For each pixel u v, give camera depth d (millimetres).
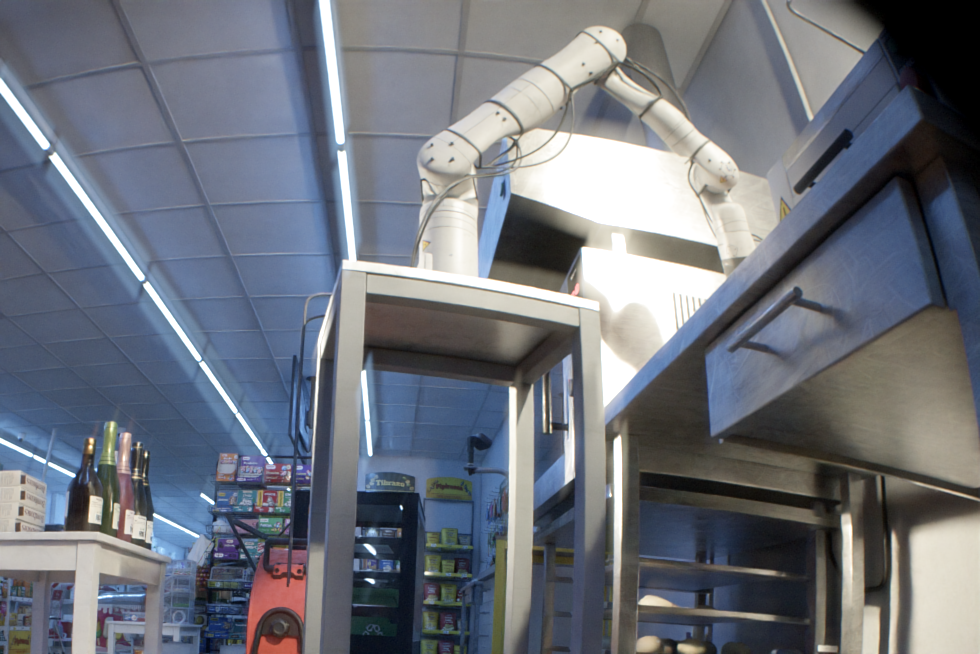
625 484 1314
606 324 1383
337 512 890
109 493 1842
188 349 5515
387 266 886
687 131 972
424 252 1025
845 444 775
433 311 996
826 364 548
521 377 1161
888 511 1259
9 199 3066
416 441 8180
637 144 2436
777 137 1444
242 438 8410
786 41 1207
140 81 2246
